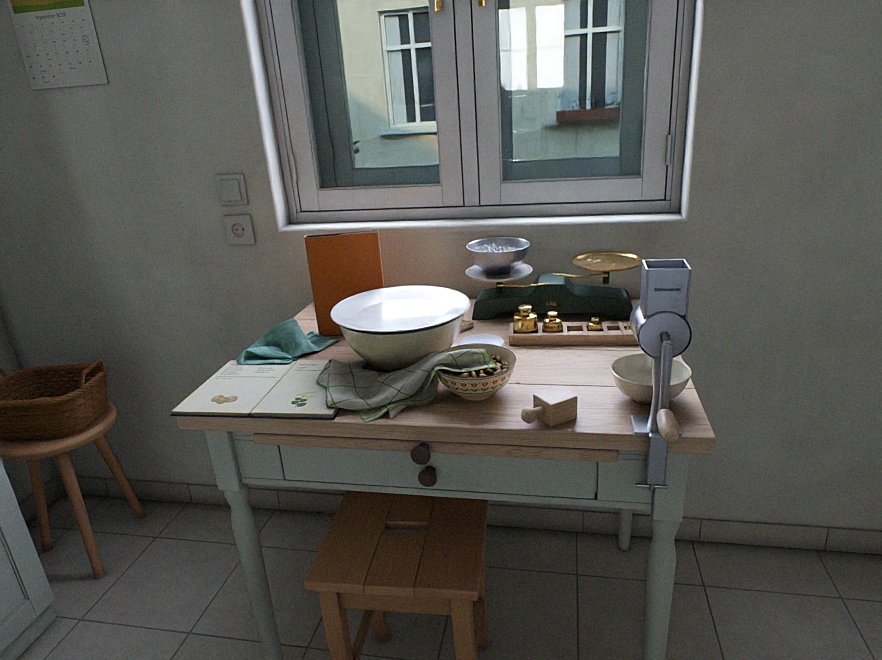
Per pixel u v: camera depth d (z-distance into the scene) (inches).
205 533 76.35
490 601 63.14
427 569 43.66
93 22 60.88
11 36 63.21
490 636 59.06
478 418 39.93
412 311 48.29
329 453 43.57
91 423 67.64
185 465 80.43
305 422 41.24
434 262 63.38
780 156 53.59
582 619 60.24
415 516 49.29
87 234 70.25
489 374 42.28
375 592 42.69
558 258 60.72
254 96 60.62
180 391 76.05
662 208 59.70
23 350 78.53
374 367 48.69
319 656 58.19
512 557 68.90
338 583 42.98
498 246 58.97
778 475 64.72
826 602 60.23
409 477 42.98
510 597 63.46
